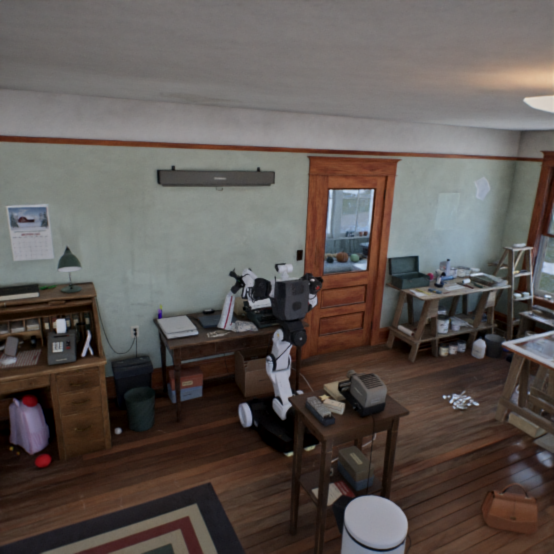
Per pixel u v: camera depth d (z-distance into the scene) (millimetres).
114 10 1101
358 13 1038
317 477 2720
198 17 1130
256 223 4433
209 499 3061
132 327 4137
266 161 4305
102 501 3007
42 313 3469
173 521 2870
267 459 3484
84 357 3333
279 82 2254
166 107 3764
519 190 5901
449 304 6069
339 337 5331
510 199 6029
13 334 3357
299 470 2684
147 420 3738
